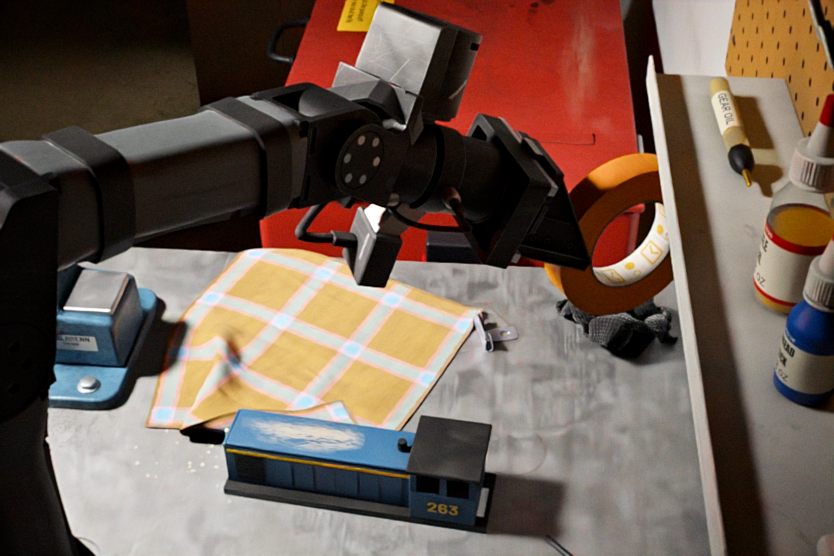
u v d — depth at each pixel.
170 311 1.189
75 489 1.001
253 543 0.954
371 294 1.205
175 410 1.074
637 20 2.009
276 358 1.129
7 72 3.481
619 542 0.950
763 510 0.507
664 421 1.059
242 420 0.988
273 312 1.184
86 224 0.565
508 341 1.148
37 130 3.210
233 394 1.084
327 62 1.539
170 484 1.005
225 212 0.647
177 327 1.168
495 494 0.993
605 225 0.864
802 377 0.546
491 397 1.086
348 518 0.974
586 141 1.372
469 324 1.163
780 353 0.555
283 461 0.967
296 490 0.988
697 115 0.774
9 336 0.539
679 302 0.625
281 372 1.113
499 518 0.972
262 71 2.762
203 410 1.061
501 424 1.058
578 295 0.895
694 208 0.689
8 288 0.527
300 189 0.676
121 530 0.965
